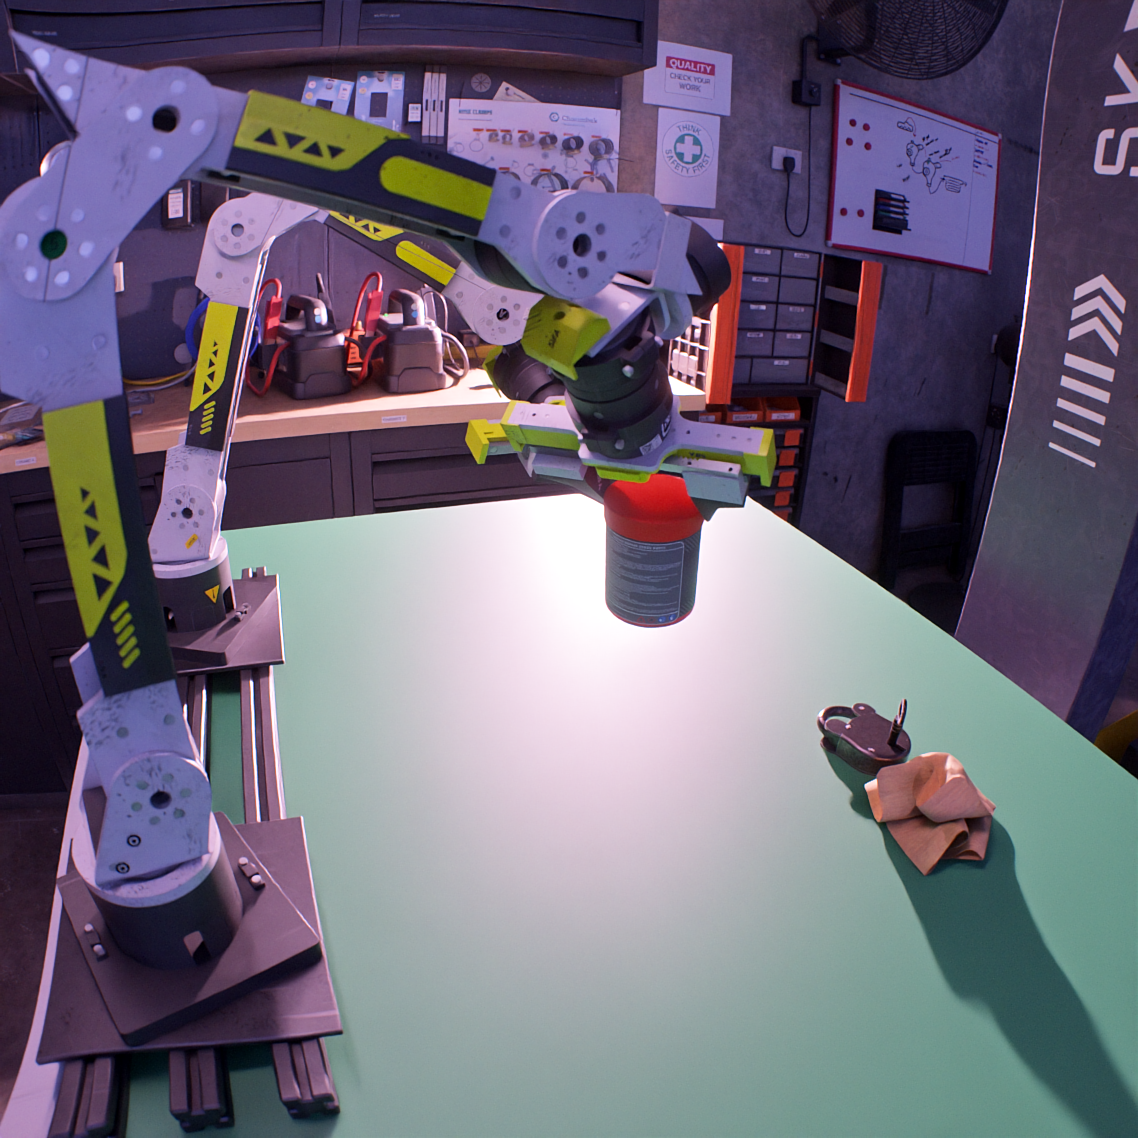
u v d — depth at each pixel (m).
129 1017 0.324
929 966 0.433
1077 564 0.784
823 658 0.804
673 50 1.926
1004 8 1.698
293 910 0.421
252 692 0.661
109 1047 0.316
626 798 0.605
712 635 0.844
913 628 0.866
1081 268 0.708
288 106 0.258
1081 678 0.784
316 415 1.470
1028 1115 0.324
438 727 0.681
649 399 0.449
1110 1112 0.324
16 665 1.446
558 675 0.765
